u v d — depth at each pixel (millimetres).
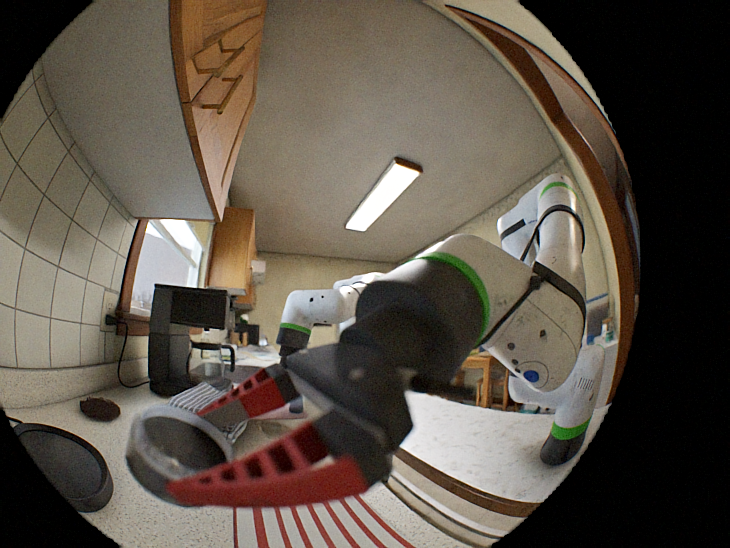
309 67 823
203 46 176
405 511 93
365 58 736
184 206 494
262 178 1790
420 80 794
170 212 516
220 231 1656
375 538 61
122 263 474
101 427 158
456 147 1230
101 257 371
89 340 302
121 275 470
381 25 514
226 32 217
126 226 479
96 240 346
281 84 932
